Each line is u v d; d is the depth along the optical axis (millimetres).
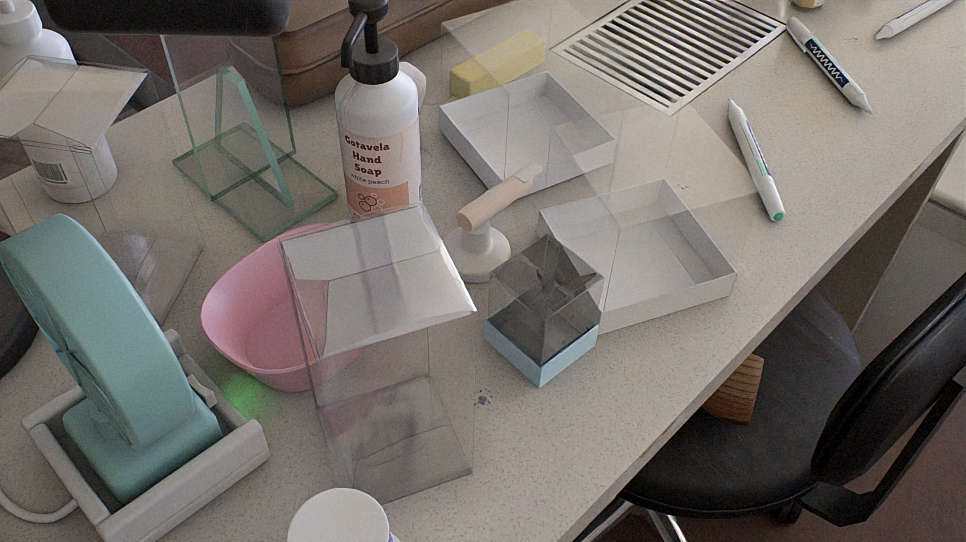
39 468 513
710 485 868
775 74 790
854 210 674
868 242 1277
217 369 562
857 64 804
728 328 594
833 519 911
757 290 617
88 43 926
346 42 496
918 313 1357
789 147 723
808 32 813
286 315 588
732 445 892
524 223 657
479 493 508
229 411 516
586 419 543
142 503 459
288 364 561
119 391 384
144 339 387
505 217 660
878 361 644
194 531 489
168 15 214
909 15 836
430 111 744
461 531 492
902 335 667
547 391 557
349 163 589
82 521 491
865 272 1310
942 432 1427
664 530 1186
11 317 558
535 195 677
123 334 382
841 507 919
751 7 865
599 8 857
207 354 570
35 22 569
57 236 394
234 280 562
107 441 474
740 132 716
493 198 599
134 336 384
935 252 1276
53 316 374
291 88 711
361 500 389
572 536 513
